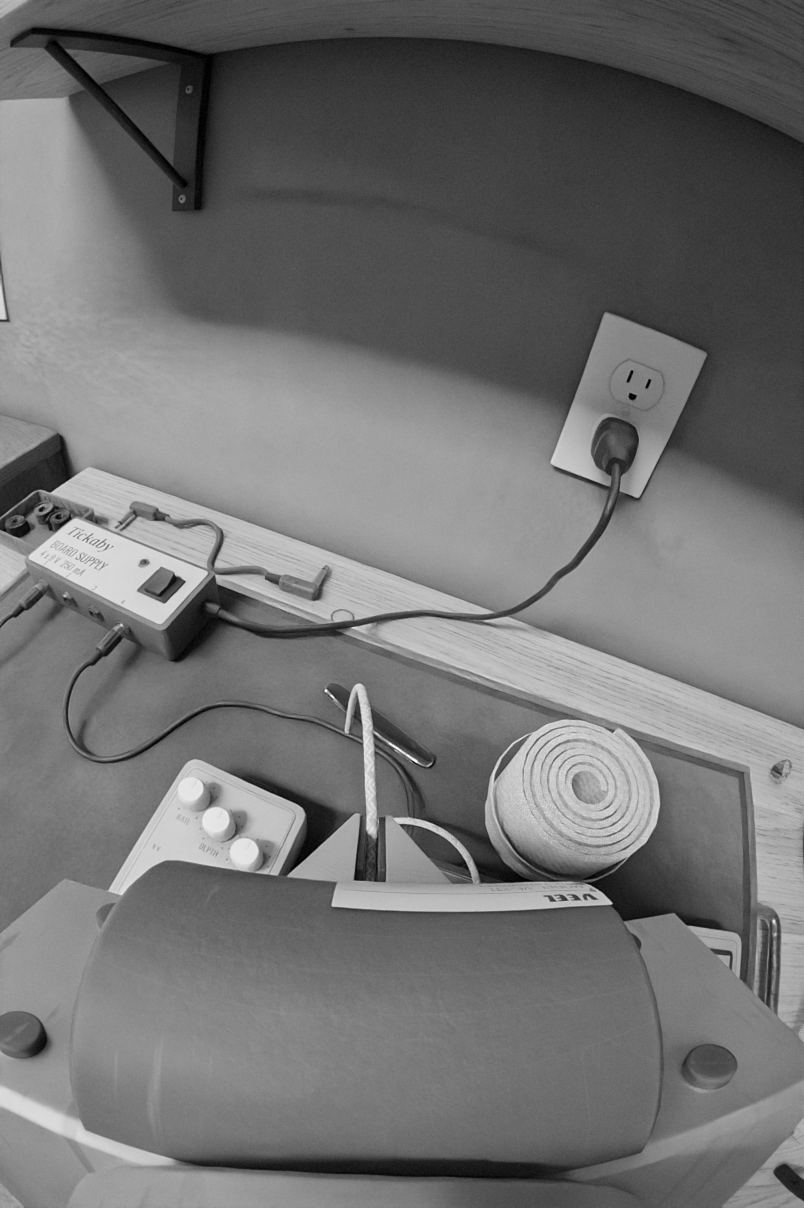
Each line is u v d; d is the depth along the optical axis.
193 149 0.230
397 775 0.272
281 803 0.212
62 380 0.430
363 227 0.258
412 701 0.311
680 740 0.357
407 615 0.405
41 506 0.410
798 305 0.193
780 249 0.177
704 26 0.071
